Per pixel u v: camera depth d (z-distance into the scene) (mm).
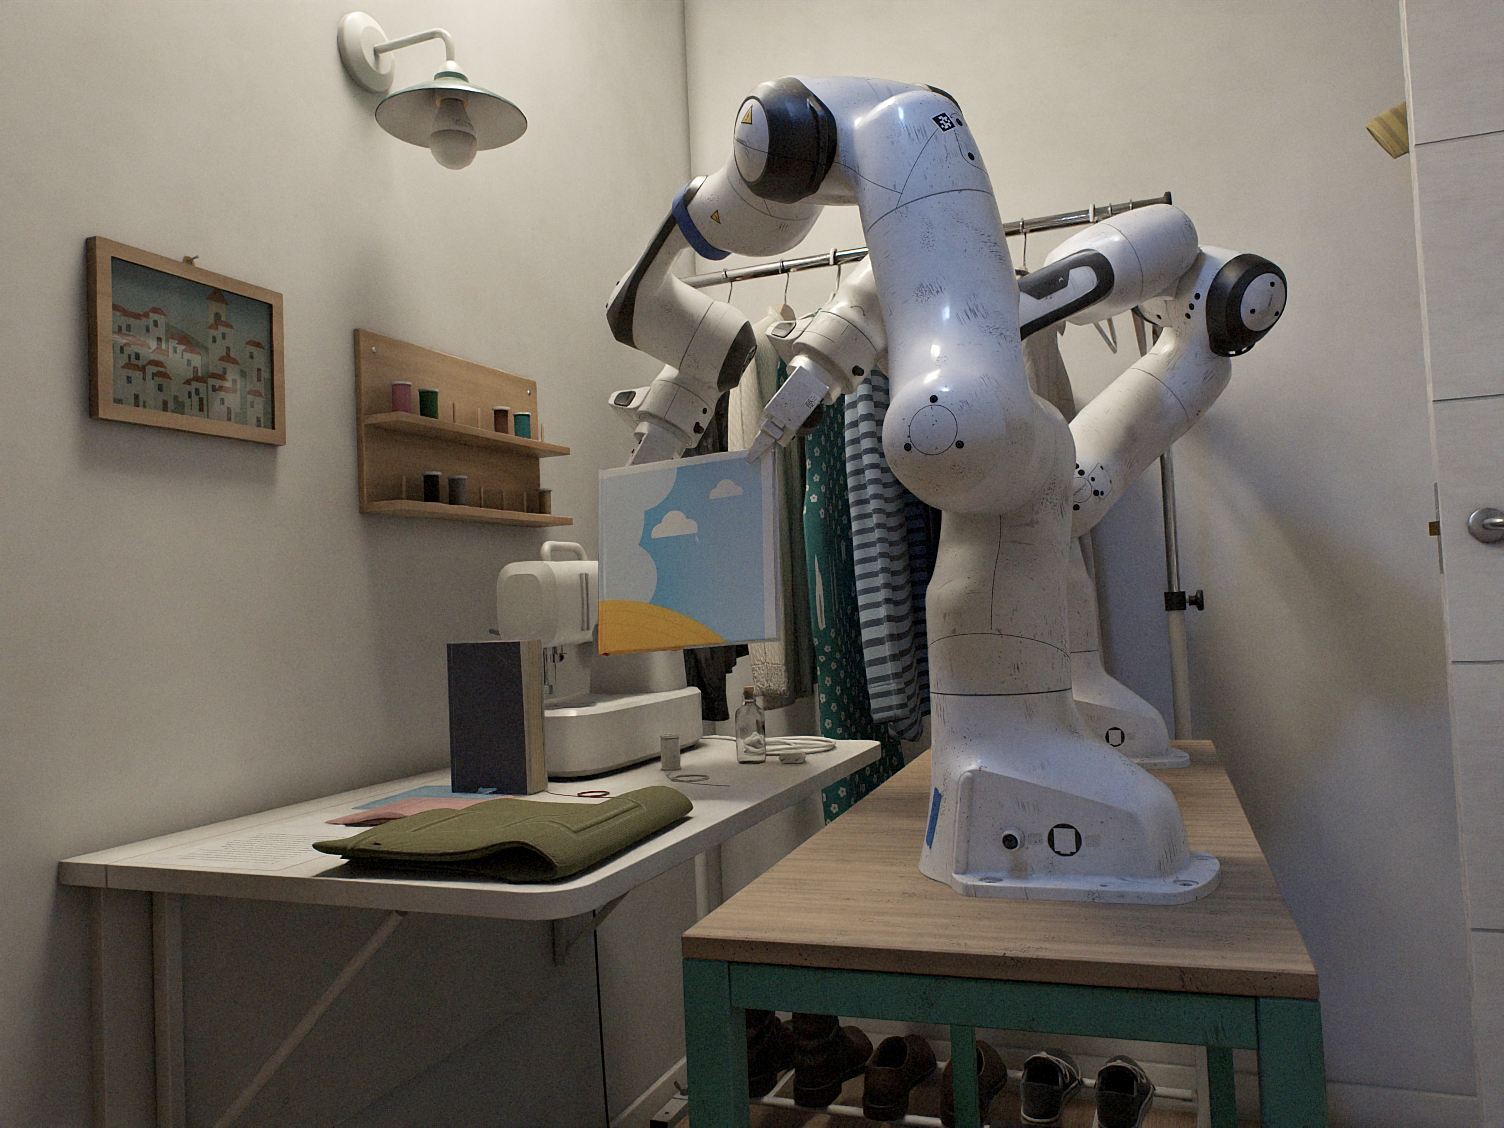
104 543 1104
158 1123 1097
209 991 1167
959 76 2255
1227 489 2048
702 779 1356
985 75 2235
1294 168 2018
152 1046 1102
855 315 1236
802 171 947
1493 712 1681
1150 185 2111
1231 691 2038
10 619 1013
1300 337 2008
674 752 1447
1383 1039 1934
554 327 1908
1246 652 2030
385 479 1474
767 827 2375
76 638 1071
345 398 1429
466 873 909
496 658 1312
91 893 1067
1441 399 1714
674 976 2180
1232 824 1004
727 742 1721
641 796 1058
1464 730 1693
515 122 1476
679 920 2214
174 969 1104
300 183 1378
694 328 1315
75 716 1066
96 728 1085
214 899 1180
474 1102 1588
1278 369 2021
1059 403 1982
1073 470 918
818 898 816
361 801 1309
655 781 1363
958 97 2255
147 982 1101
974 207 874
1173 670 1789
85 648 1079
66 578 1066
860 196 919
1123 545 2115
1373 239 1968
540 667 1334
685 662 1885
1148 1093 1824
